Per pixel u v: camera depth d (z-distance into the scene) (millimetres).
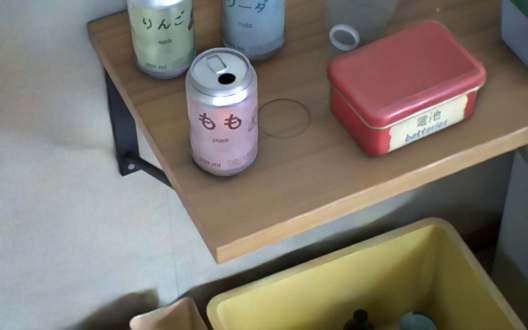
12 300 1525
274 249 1714
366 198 1056
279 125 1107
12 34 1191
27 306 1550
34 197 1393
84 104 1313
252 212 1037
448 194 1817
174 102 1135
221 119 994
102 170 1411
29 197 1389
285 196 1047
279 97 1132
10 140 1303
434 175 1078
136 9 1084
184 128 1111
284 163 1074
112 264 1564
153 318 1600
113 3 1220
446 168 1078
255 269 1732
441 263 1778
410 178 1064
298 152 1082
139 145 1407
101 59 1212
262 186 1057
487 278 1668
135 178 1450
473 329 1738
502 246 1807
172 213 1538
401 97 1034
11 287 1504
